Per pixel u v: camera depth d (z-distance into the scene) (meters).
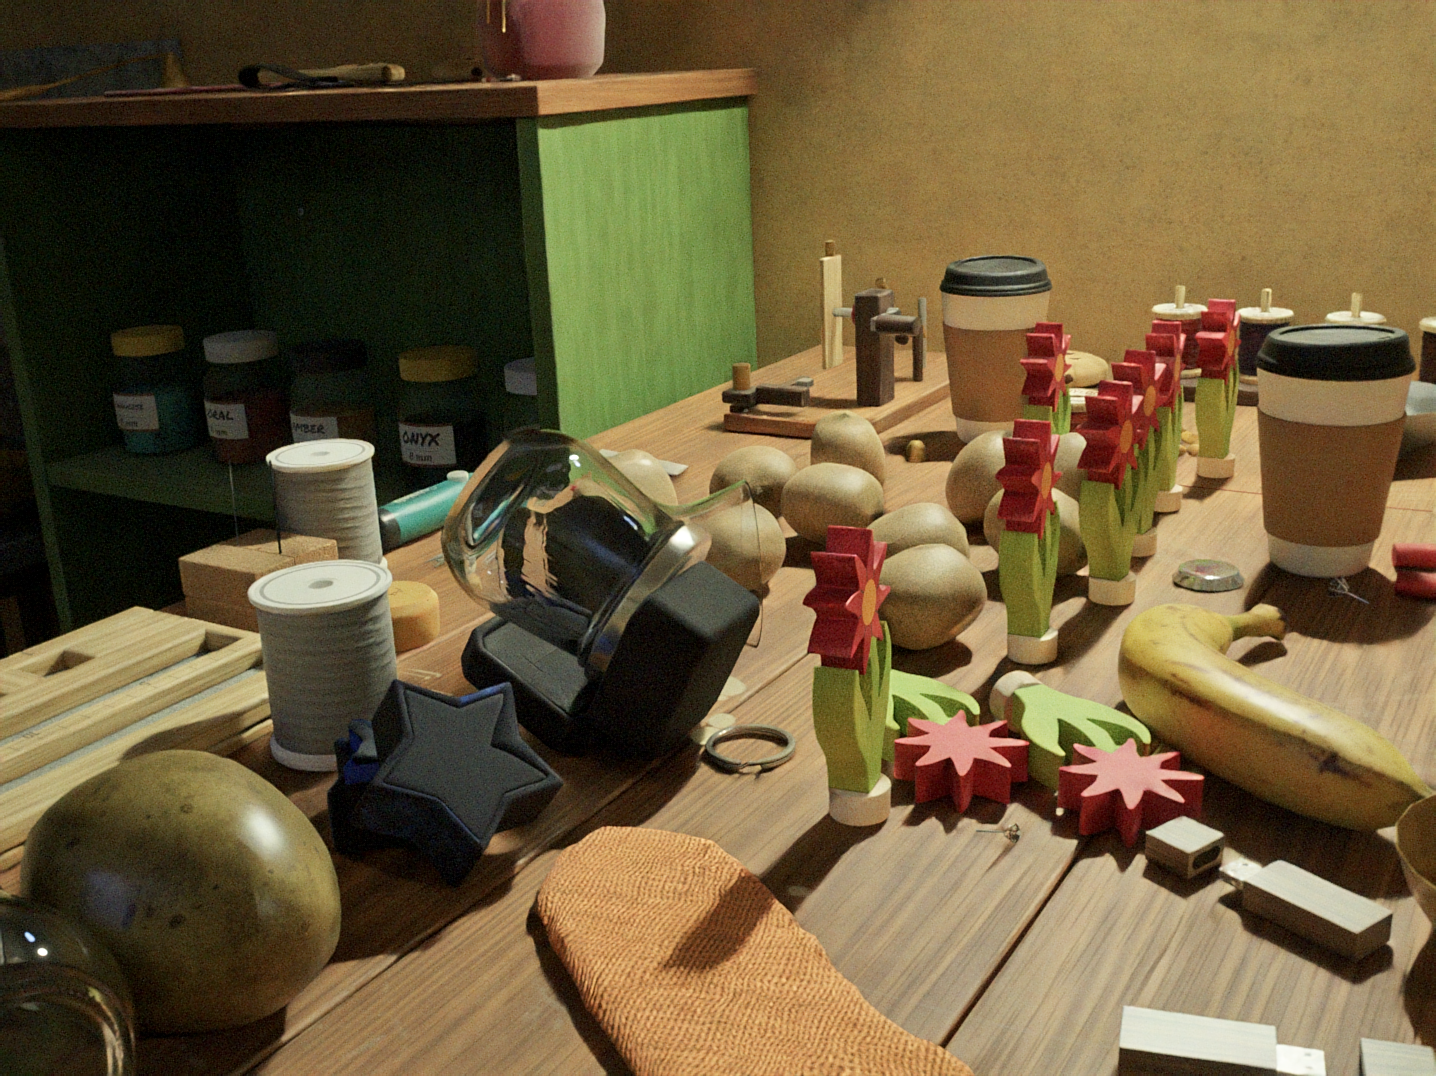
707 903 0.433
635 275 1.122
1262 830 0.473
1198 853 0.446
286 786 0.532
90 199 1.404
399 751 0.449
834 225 1.224
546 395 1.065
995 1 1.106
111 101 1.195
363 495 0.724
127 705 0.568
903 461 0.902
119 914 0.367
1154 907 0.435
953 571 0.607
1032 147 1.123
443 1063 0.382
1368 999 0.389
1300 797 0.464
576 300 1.064
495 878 0.467
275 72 1.193
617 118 1.079
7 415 1.864
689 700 0.525
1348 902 0.415
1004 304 0.882
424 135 1.400
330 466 0.707
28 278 1.359
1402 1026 0.378
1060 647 0.621
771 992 0.391
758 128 1.234
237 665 0.612
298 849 0.384
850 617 0.459
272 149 1.504
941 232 1.178
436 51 1.379
